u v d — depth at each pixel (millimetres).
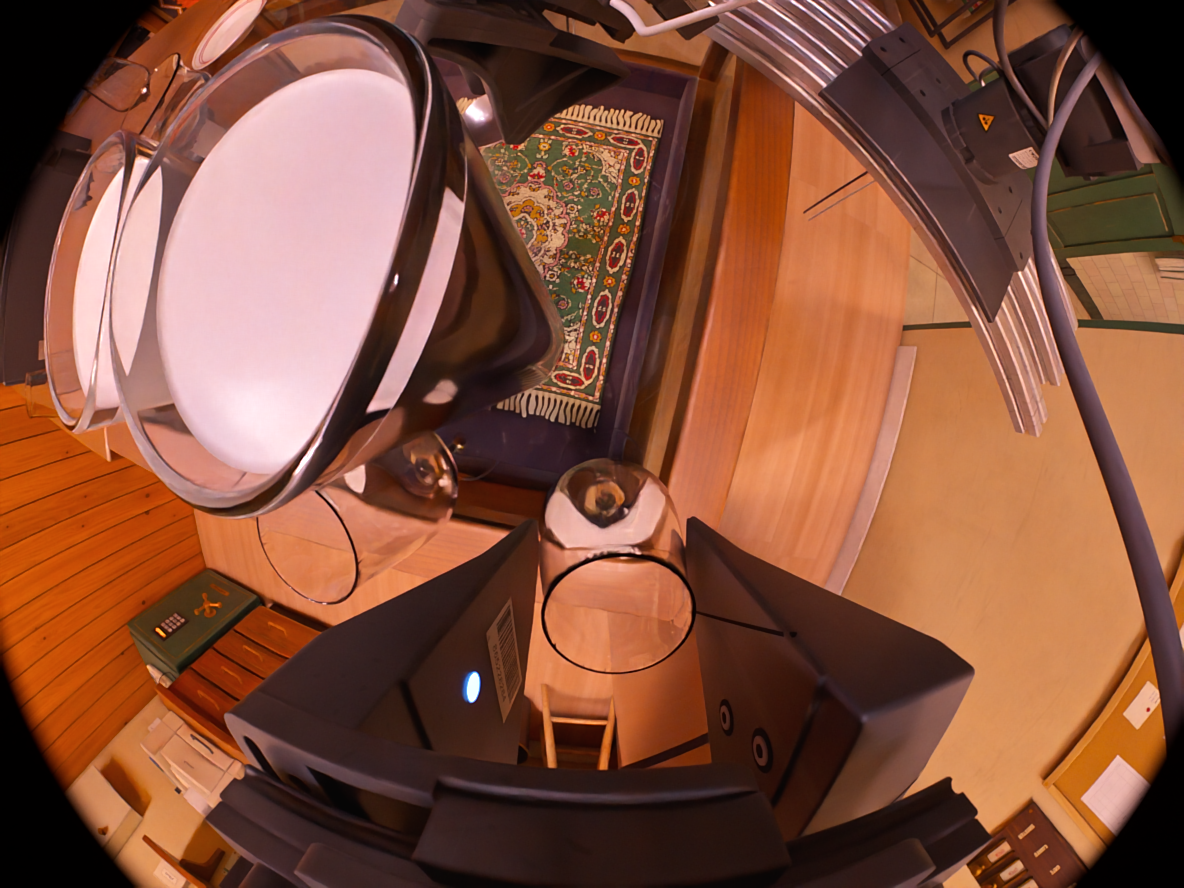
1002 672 465
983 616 584
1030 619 441
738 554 73
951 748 503
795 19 123
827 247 995
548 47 77
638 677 575
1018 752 314
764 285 185
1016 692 402
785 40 122
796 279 1021
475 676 54
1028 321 178
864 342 1074
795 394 1108
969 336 754
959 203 139
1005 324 164
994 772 345
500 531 214
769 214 175
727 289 186
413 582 1211
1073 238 650
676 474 209
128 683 522
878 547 1066
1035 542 484
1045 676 343
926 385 942
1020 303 175
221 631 911
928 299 1037
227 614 987
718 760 62
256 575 1196
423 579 1209
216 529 1137
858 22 117
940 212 141
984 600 596
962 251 147
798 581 59
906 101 120
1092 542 324
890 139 130
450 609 53
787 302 1039
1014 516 563
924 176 136
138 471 759
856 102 125
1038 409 185
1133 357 228
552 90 120
